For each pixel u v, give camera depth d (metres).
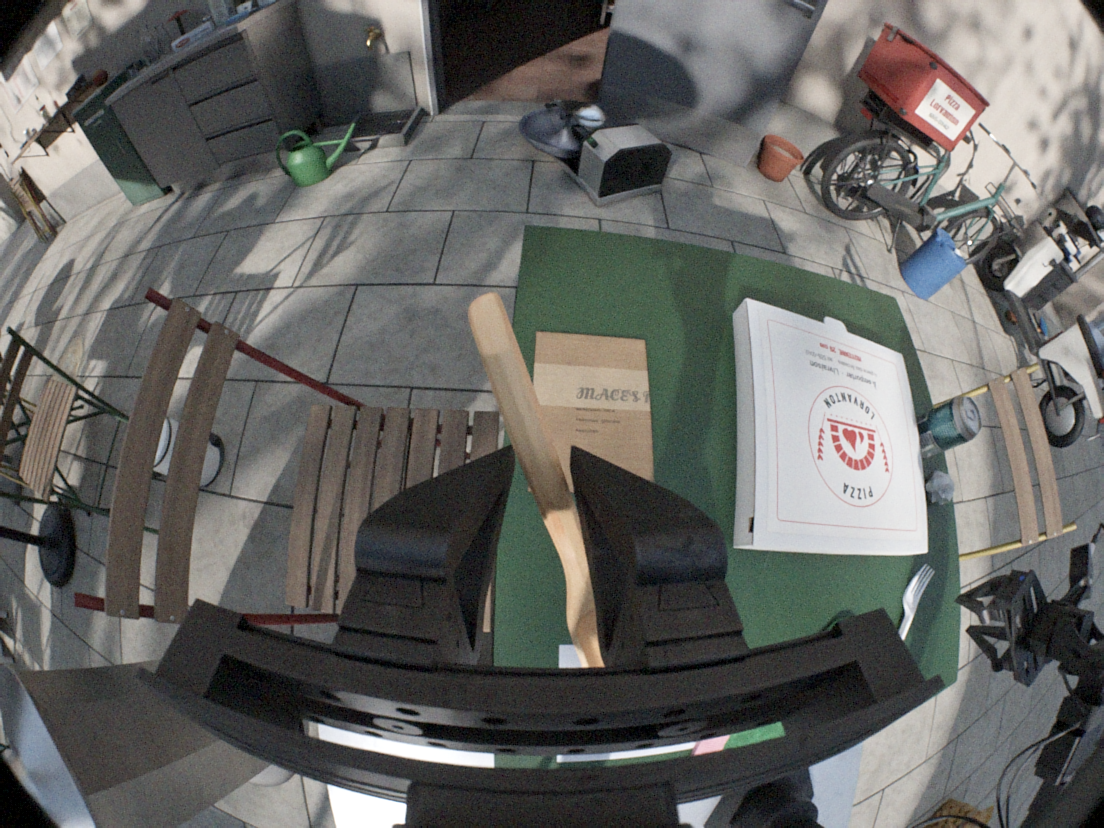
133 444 0.270
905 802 0.668
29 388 0.847
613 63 1.431
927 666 0.322
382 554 0.066
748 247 1.549
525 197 1.504
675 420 0.415
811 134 1.657
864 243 1.755
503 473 0.122
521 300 0.451
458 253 1.355
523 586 0.339
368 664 0.052
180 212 1.376
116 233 1.305
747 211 1.657
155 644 0.696
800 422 0.386
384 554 0.066
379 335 1.201
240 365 1.105
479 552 0.107
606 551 0.110
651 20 1.175
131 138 0.882
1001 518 1.208
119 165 1.023
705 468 0.399
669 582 0.070
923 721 0.831
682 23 1.152
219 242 1.305
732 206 1.654
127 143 0.931
